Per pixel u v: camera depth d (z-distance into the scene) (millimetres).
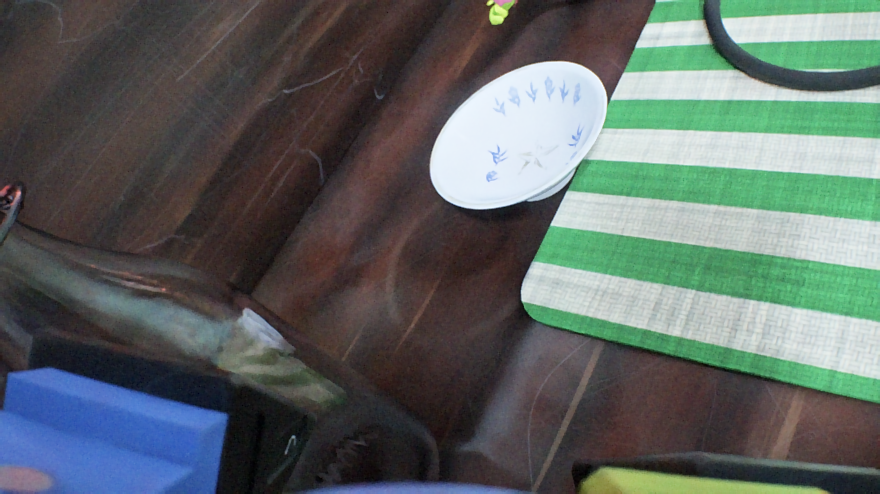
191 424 58
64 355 66
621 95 258
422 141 321
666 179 219
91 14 248
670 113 237
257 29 307
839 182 179
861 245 164
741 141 210
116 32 257
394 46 372
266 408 81
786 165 194
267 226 324
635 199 222
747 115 215
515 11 350
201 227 298
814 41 217
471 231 262
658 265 201
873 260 160
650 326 189
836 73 195
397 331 250
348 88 351
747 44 235
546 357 206
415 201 294
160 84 275
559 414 190
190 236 294
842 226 171
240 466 72
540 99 262
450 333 235
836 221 173
